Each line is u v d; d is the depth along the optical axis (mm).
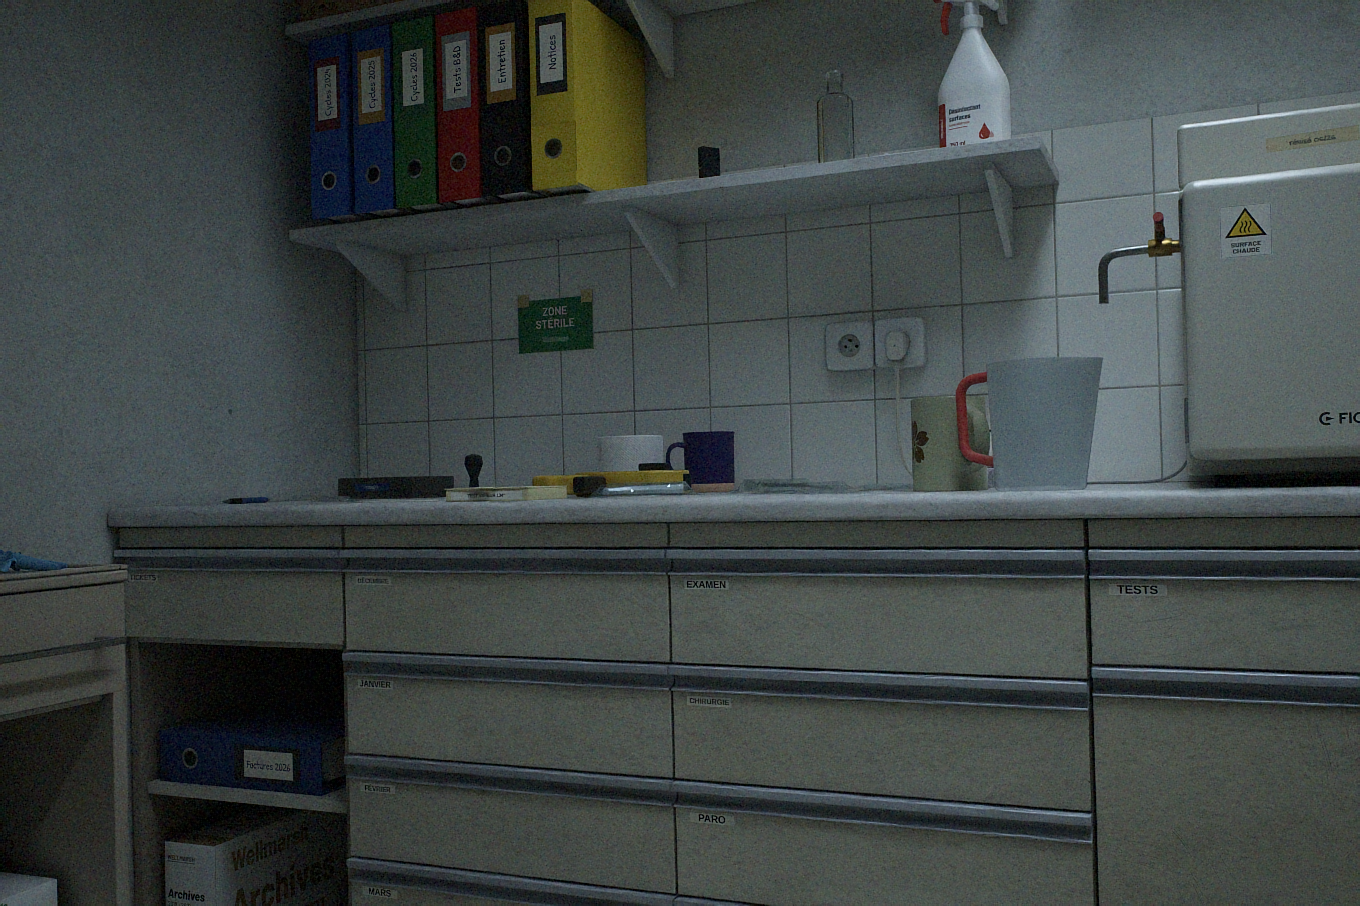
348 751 1812
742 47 2214
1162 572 1367
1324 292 1276
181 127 2117
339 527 1797
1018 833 1418
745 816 1549
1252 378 1303
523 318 2381
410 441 2485
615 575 1621
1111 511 1363
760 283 2194
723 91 2228
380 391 2514
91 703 1465
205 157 2167
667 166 2271
